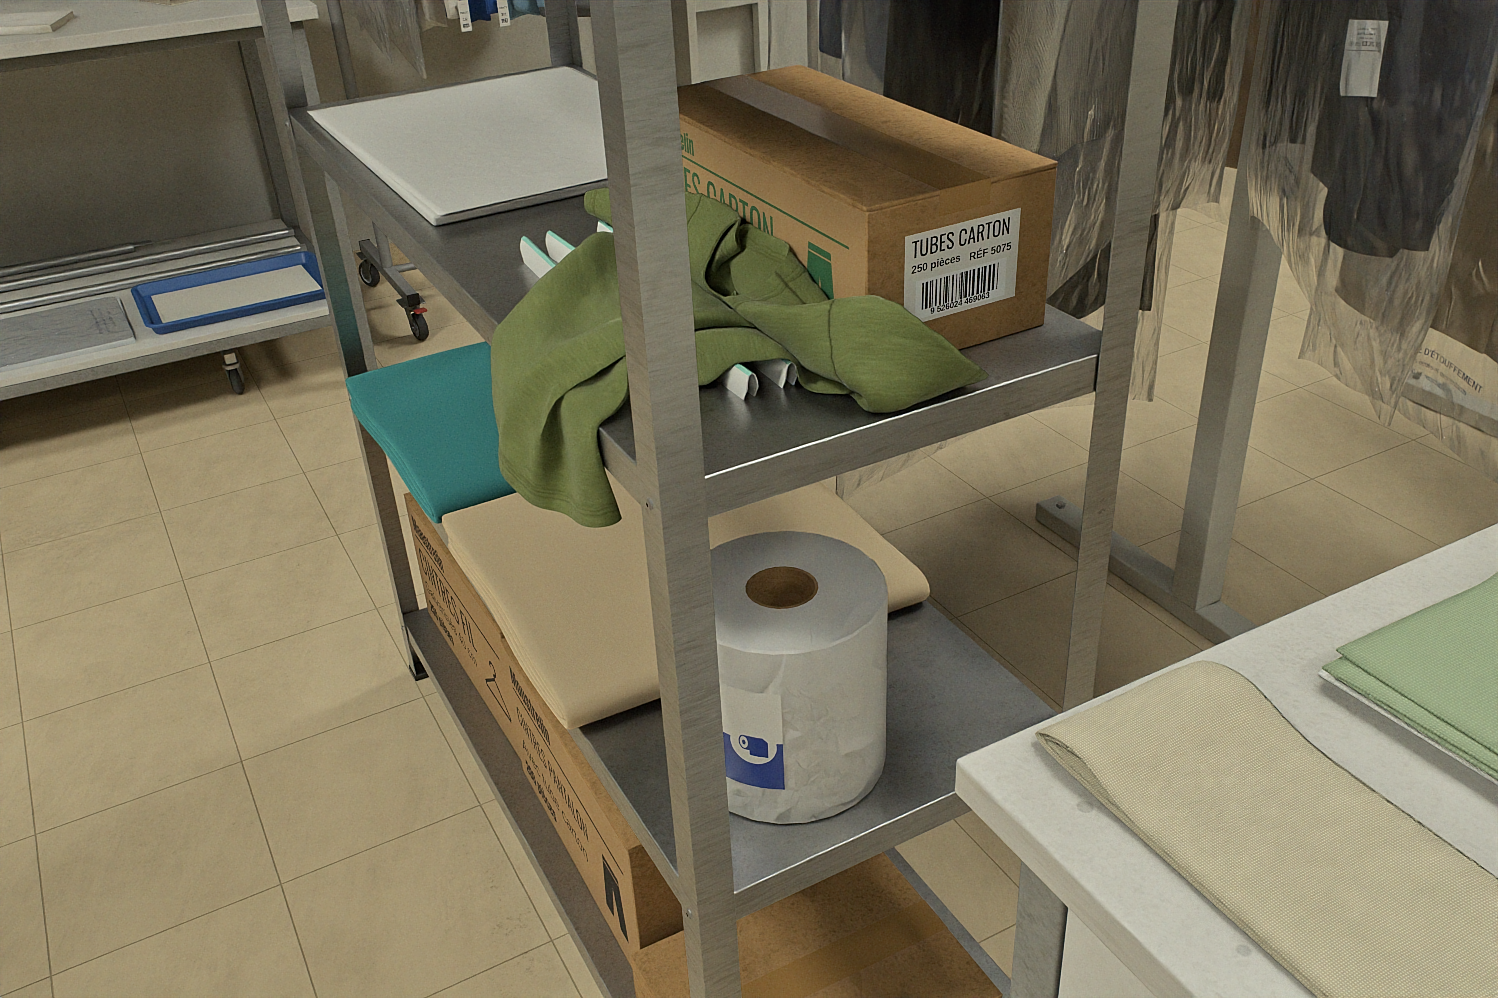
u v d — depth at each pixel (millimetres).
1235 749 770
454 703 2063
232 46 3540
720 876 1124
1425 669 811
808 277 1067
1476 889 682
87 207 3544
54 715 2272
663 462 901
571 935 1702
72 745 2203
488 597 1507
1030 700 1346
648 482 924
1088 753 761
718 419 1000
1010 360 1065
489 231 1374
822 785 1194
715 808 1083
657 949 1526
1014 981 871
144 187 3589
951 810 1249
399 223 1406
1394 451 2825
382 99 1791
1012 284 1079
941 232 1019
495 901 1876
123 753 2180
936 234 1018
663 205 814
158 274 3351
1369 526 2588
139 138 3531
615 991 1595
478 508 1625
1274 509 2653
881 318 979
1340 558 2500
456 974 1773
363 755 2149
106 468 3004
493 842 1973
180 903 1902
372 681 2310
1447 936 658
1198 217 4062
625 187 805
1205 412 2154
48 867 1974
